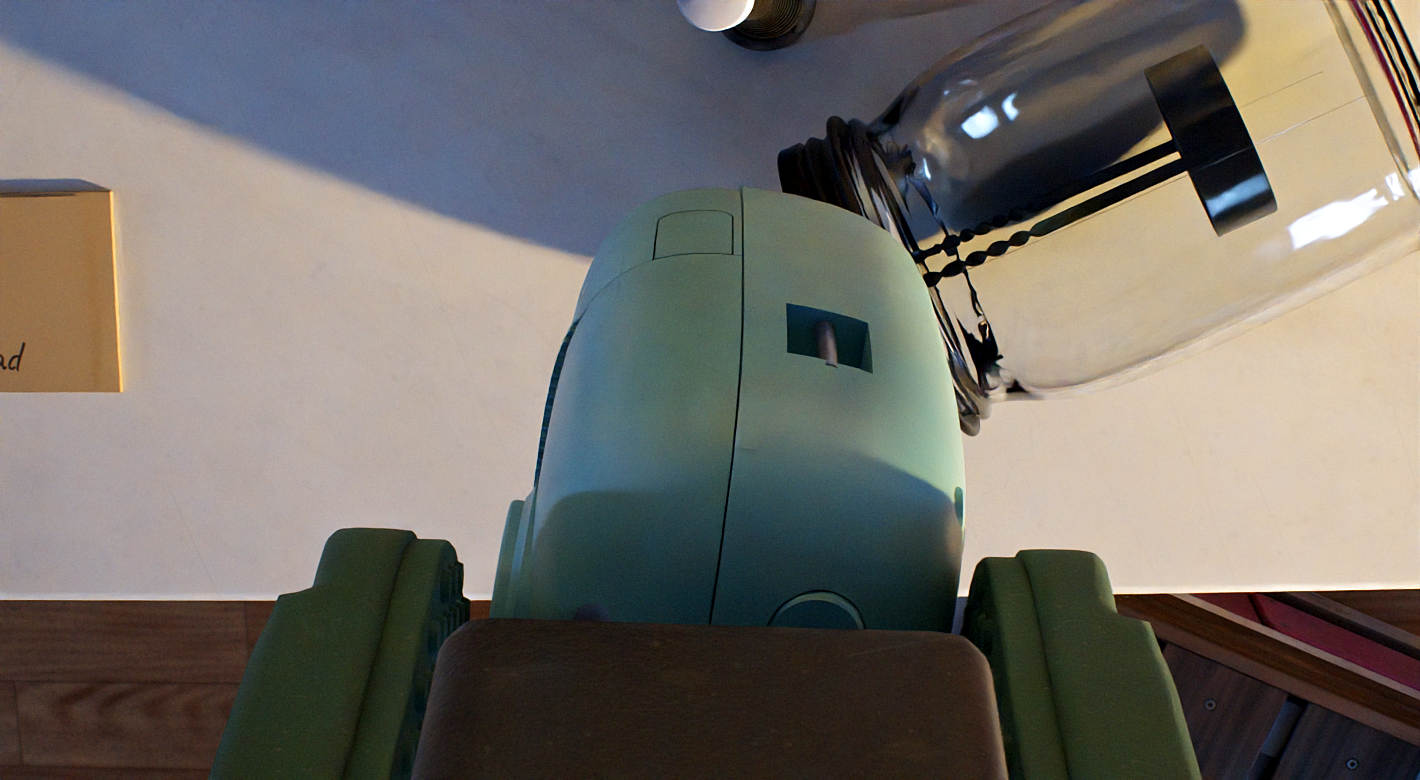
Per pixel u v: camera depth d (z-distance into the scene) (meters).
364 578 0.192
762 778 0.121
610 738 0.123
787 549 0.199
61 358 0.572
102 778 1.392
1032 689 0.181
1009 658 0.185
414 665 0.182
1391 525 0.551
